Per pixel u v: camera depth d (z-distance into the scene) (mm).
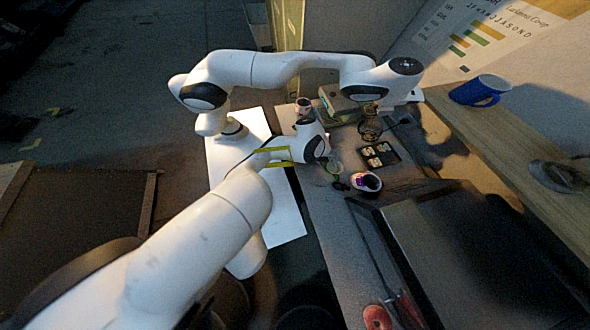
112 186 1069
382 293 563
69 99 1980
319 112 959
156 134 1761
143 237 1158
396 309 510
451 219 473
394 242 437
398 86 346
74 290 169
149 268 158
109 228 981
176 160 1609
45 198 773
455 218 475
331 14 517
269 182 834
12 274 631
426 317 362
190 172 1549
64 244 785
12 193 675
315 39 602
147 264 161
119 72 2284
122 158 1597
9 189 671
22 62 2219
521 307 376
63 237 789
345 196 735
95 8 3320
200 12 3415
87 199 923
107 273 185
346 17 542
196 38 2853
